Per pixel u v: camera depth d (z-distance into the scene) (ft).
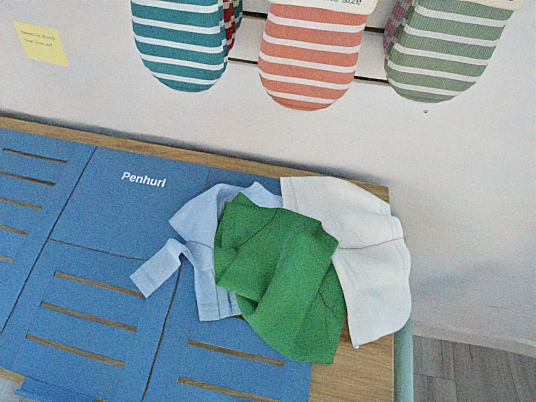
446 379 3.899
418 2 1.160
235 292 1.783
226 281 1.774
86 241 1.992
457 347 4.093
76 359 1.651
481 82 1.690
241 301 1.776
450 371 3.946
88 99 2.348
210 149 2.476
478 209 2.365
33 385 1.578
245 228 1.992
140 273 1.886
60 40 2.022
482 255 2.757
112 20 1.857
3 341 1.680
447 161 2.106
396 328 1.771
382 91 1.755
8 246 1.964
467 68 1.265
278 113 2.097
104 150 2.352
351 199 2.128
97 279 1.873
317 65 1.212
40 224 2.046
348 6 1.039
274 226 1.989
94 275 1.885
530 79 1.622
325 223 2.060
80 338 1.706
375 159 2.216
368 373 1.648
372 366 1.666
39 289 1.835
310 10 1.074
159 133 2.459
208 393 1.586
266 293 1.740
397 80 1.357
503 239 2.555
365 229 2.026
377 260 1.918
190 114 2.257
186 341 1.712
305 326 1.743
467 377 3.908
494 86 1.690
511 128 1.843
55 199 2.140
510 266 2.801
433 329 3.941
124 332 1.728
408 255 1.982
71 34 1.979
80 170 2.260
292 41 1.164
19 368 1.615
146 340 1.710
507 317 3.504
